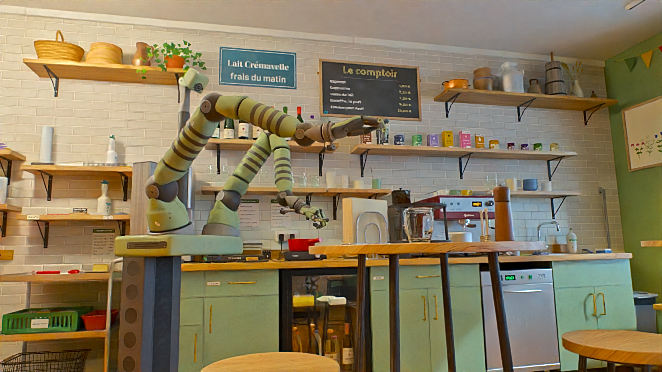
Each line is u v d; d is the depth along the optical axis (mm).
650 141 3819
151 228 1646
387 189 3373
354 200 1186
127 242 1662
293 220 3418
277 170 2030
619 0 3248
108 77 3188
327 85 3637
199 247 1701
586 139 4156
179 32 3434
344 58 3717
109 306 2558
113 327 2626
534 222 3896
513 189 3715
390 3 3243
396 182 3659
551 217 3942
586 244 3987
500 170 3898
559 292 3169
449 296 1542
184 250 1643
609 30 3703
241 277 2690
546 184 3778
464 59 3981
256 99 3495
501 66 3914
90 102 3212
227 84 3456
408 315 2892
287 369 989
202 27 3455
